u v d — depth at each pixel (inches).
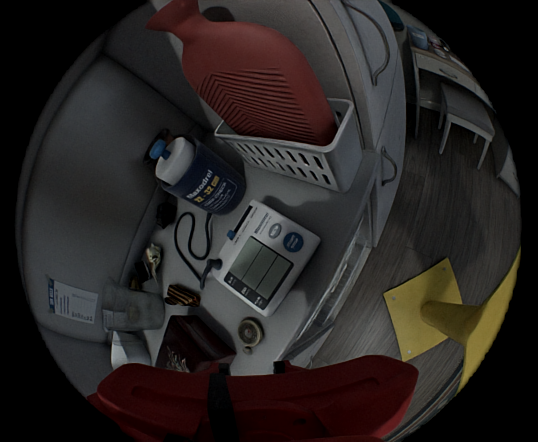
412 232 36.39
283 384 3.71
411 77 34.19
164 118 18.08
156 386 2.89
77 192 13.13
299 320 10.36
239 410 2.10
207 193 12.93
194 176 11.56
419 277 32.38
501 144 14.60
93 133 12.41
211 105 9.63
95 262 16.79
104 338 18.78
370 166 11.04
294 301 10.90
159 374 3.55
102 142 13.69
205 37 4.70
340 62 6.21
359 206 10.74
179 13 3.19
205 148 12.27
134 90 13.76
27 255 7.21
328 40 5.21
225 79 6.63
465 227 28.76
